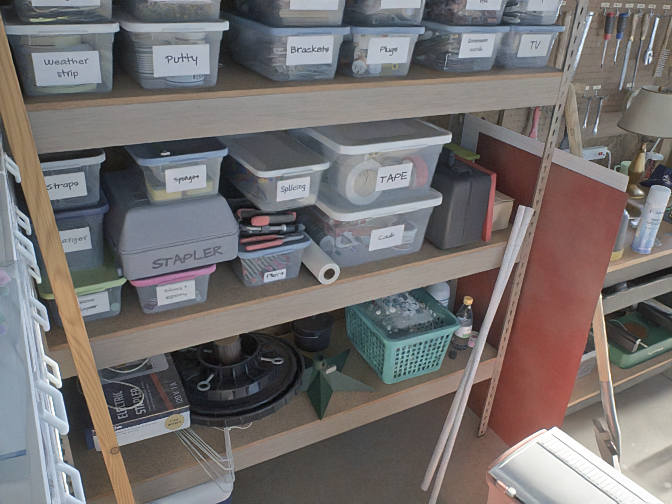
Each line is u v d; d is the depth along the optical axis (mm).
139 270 1312
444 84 1483
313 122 1348
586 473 1450
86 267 1360
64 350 1294
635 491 1419
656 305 2597
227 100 1225
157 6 1176
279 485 2084
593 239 1737
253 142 1602
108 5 1119
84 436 1701
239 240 1493
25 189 988
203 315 1436
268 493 2050
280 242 1504
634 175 2488
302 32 1255
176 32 1185
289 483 2094
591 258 1758
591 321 1810
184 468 1632
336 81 1363
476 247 1830
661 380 2730
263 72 1345
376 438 2312
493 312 1894
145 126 1166
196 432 1743
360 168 1537
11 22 1052
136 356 1393
